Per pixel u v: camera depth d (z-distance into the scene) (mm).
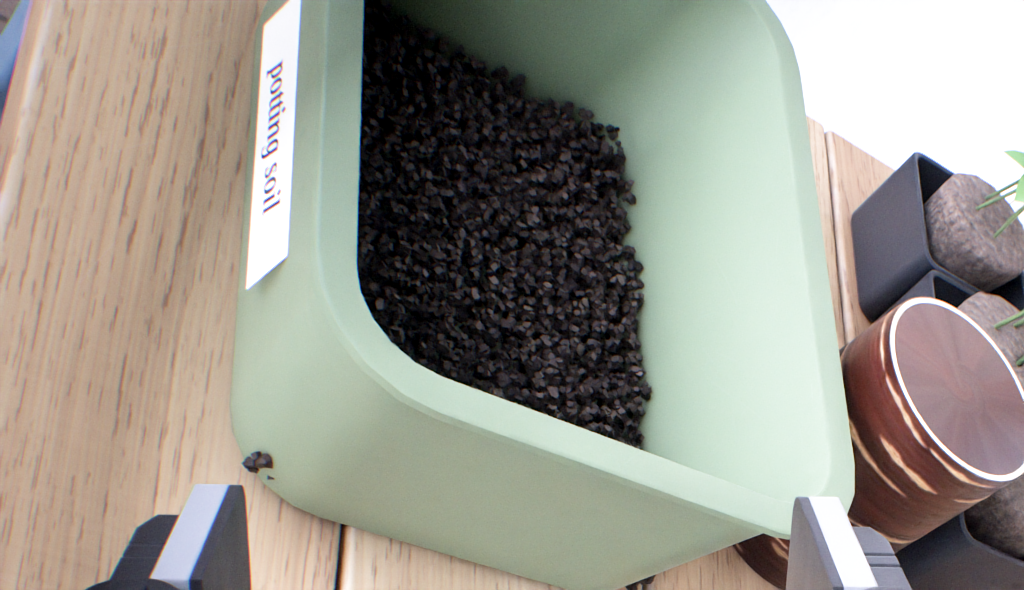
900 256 761
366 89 584
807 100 1239
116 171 522
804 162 611
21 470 458
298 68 518
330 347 447
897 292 763
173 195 534
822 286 585
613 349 620
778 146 614
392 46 596
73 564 457
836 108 1205
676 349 619
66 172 510
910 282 757
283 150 508
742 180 622
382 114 584
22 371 471
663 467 488
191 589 219
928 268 748
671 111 660
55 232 498
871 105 1171
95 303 497
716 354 602
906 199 770
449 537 530
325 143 449
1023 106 1040
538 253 620
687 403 605
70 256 498
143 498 481
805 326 574
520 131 638
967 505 618
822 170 811
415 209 581
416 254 575
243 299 520
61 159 510
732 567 643
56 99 518
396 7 611
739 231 614
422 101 598
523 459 480
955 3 1130
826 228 791
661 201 653
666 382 617
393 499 503
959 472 592
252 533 501
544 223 645
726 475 579
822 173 810
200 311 522
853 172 830
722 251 618
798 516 263
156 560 231
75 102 523
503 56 638
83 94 526
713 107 648
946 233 759
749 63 639
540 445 457
